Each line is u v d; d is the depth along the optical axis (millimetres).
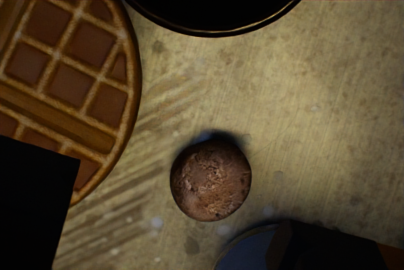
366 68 518
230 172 495
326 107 523
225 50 515
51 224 72
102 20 469
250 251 496
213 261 545
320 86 520
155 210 537
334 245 86
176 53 515
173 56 515
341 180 534
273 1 453
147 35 512
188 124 525
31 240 73
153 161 530
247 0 476
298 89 521
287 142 528
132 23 511
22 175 77
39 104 483
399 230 542
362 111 524
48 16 470
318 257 82
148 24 511
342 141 528
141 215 538
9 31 474
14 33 471
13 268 74
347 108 523
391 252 88
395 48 515
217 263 526
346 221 540
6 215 72
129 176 532
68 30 470
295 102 522
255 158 530
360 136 527
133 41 474
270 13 439
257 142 528
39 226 72
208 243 542
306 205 537
